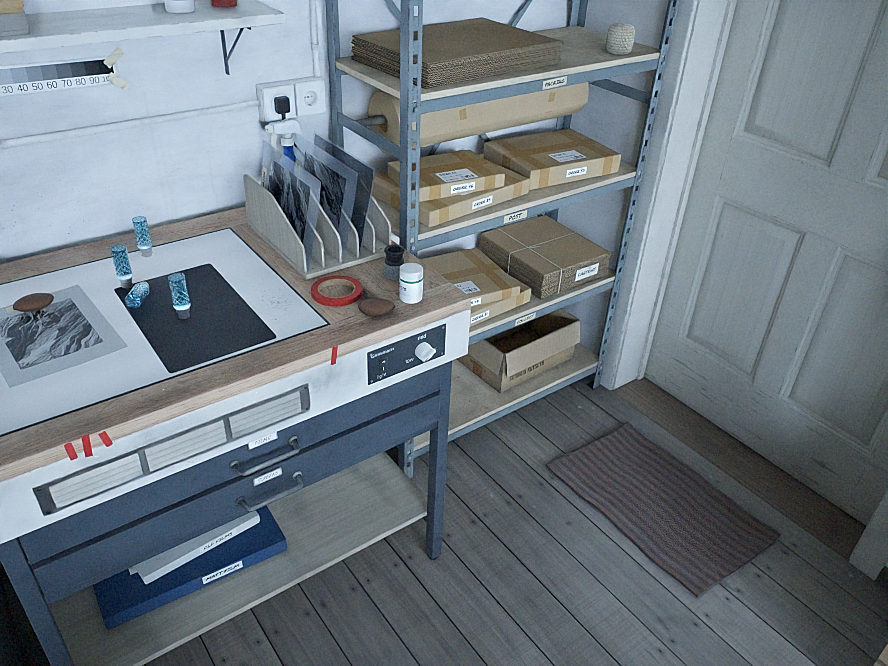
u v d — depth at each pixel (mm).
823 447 2308
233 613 1754
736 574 2113
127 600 1717
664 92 2171
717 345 2526
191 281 1605
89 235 1781
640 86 2253
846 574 2128
